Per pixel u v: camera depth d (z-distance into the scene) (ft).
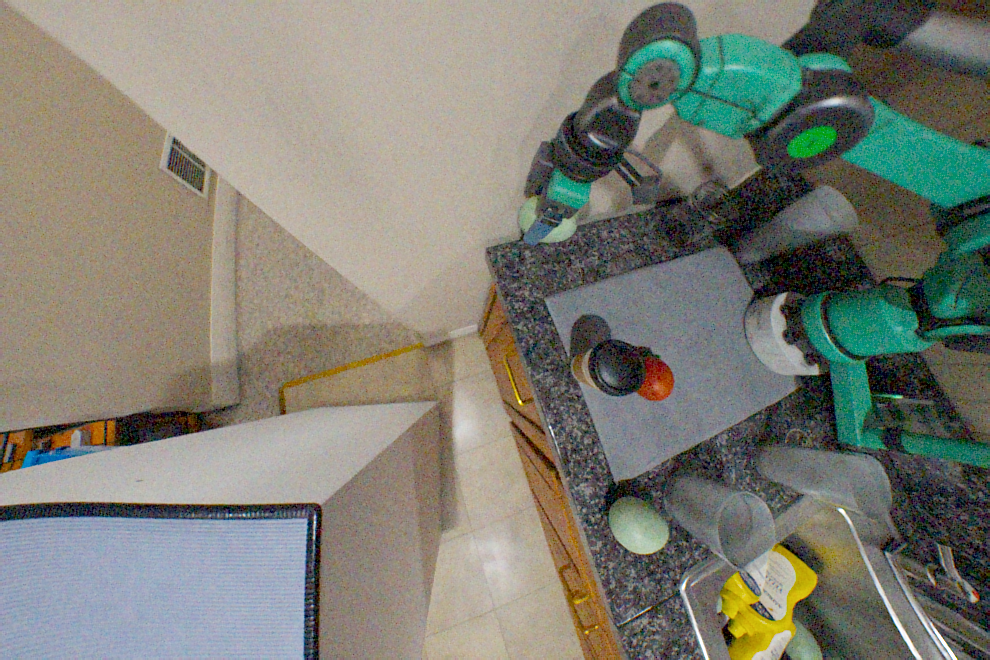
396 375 3.944
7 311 1.580
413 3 0.427
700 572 0.974
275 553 0.710
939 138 0.373
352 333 4.083
